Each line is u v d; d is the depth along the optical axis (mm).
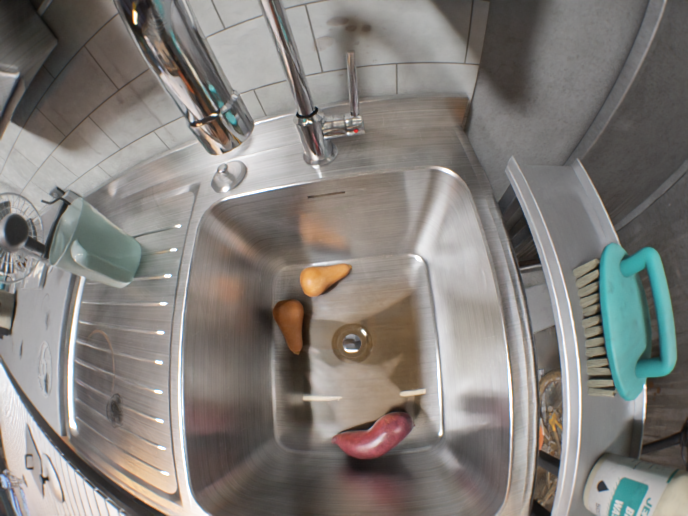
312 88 297
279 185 349
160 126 313
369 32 220
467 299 324
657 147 220
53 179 331
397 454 391
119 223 418
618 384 97
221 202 366
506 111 311
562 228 206
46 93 159
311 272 518
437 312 478
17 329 390
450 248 384
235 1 167
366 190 363
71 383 283
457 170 306
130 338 301
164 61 51
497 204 275
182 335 283
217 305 370
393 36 223
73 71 159
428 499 218
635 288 116
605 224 185
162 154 361
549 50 186
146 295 326
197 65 58
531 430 165
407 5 181
